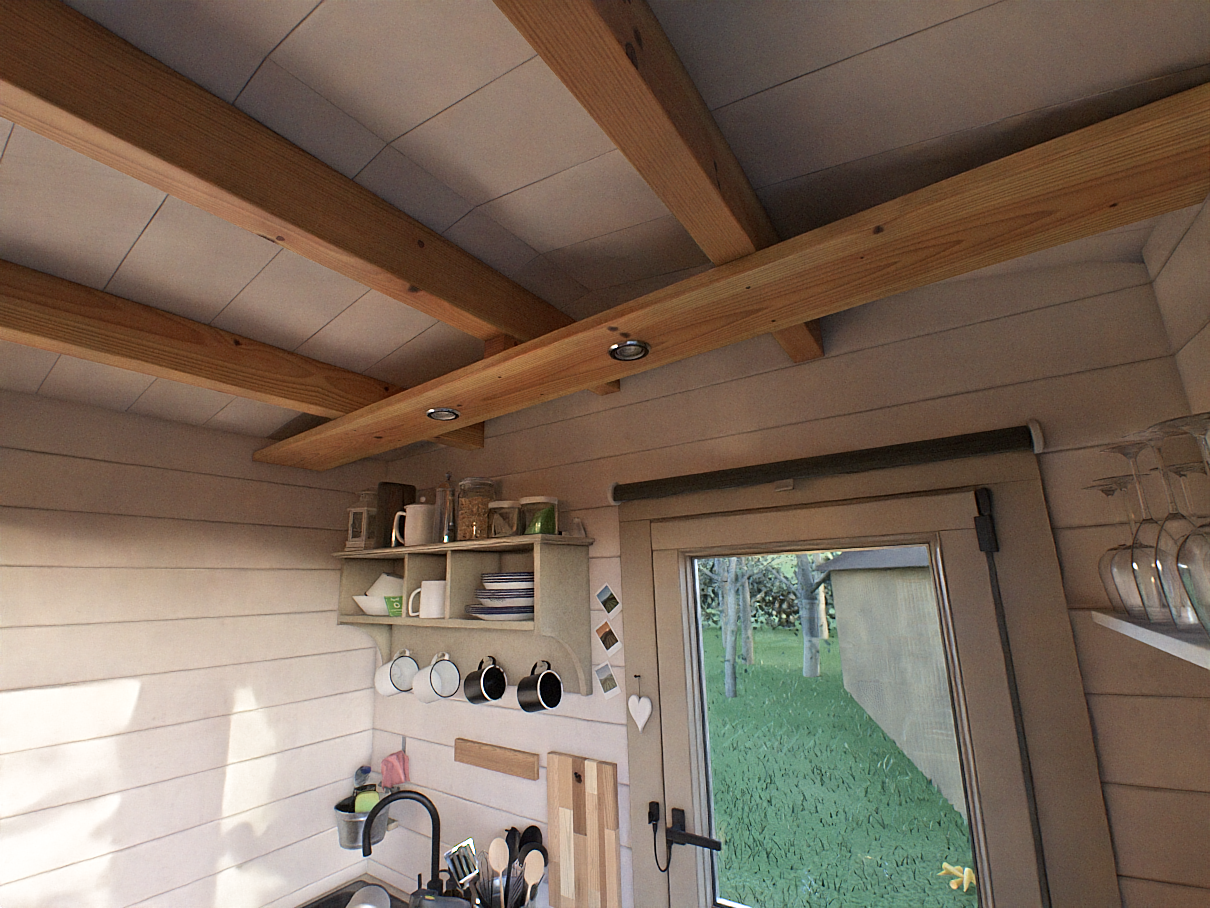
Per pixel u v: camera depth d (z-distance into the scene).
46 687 1.206
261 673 1.608
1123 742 0.826
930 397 1.084
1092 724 0.852
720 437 1.333
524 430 1.718
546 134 0.787
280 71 0.696
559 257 1.143
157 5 0.597
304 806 1.641
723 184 0.709
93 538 1.327
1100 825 0.809
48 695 1.206
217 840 1.434
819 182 0.839
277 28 0.633
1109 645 0.859
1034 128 0.687
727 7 0.571
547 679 1.462
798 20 0.578
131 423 1.435
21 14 0.536
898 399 1.116
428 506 1.641
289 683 1.671
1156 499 0.857
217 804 1.450
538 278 1.211
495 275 1.147
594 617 1.442
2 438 1.211
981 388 1.036
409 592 1.585
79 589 1.288
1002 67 0.605
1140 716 0.820
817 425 1.203
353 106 0.755
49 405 1.293
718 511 1.279
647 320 0.951
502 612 1.305
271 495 1.722
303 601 1.752
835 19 0.572
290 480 1.782
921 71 0.624
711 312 0.936
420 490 1.972
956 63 0.608
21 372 1.182
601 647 1.413
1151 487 0.864
